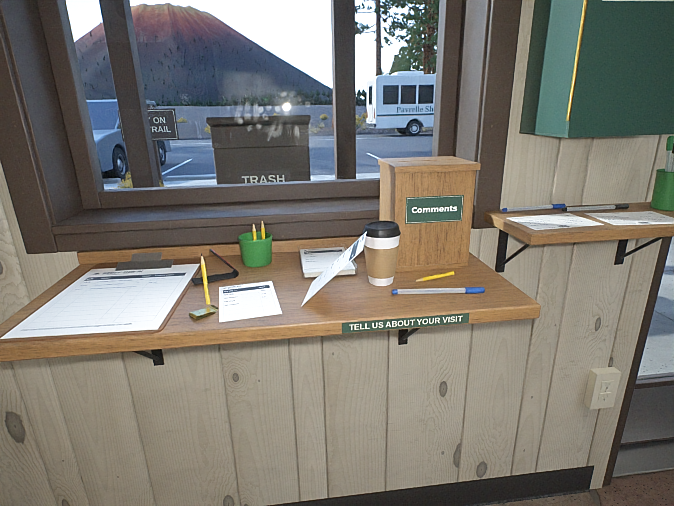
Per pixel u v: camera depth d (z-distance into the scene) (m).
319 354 1.059
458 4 0.947
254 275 0.813
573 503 1.295
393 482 1.230
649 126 0.788
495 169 0.940
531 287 1.070
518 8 0.837
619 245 1.056
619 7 0.712
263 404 1.088
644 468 1.408
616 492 1.328
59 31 0.873
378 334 1.061
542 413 1.212
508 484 1.285
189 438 1.094
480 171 0.937
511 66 0.872
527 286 1.068
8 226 0.875
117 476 1.106
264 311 0.663
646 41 0.736
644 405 1.444
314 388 1.090
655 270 1.101
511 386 1.167
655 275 1.106
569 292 1.089
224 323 0.629
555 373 1.170
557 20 0.783
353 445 1.167
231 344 1.020
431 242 0.801
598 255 1.063
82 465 1.081
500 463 1.257
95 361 0.992
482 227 0.982
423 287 0.740
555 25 0.789
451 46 0.974
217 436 1.103
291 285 0.762
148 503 1.147
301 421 1.119
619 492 1.328
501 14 0.837
